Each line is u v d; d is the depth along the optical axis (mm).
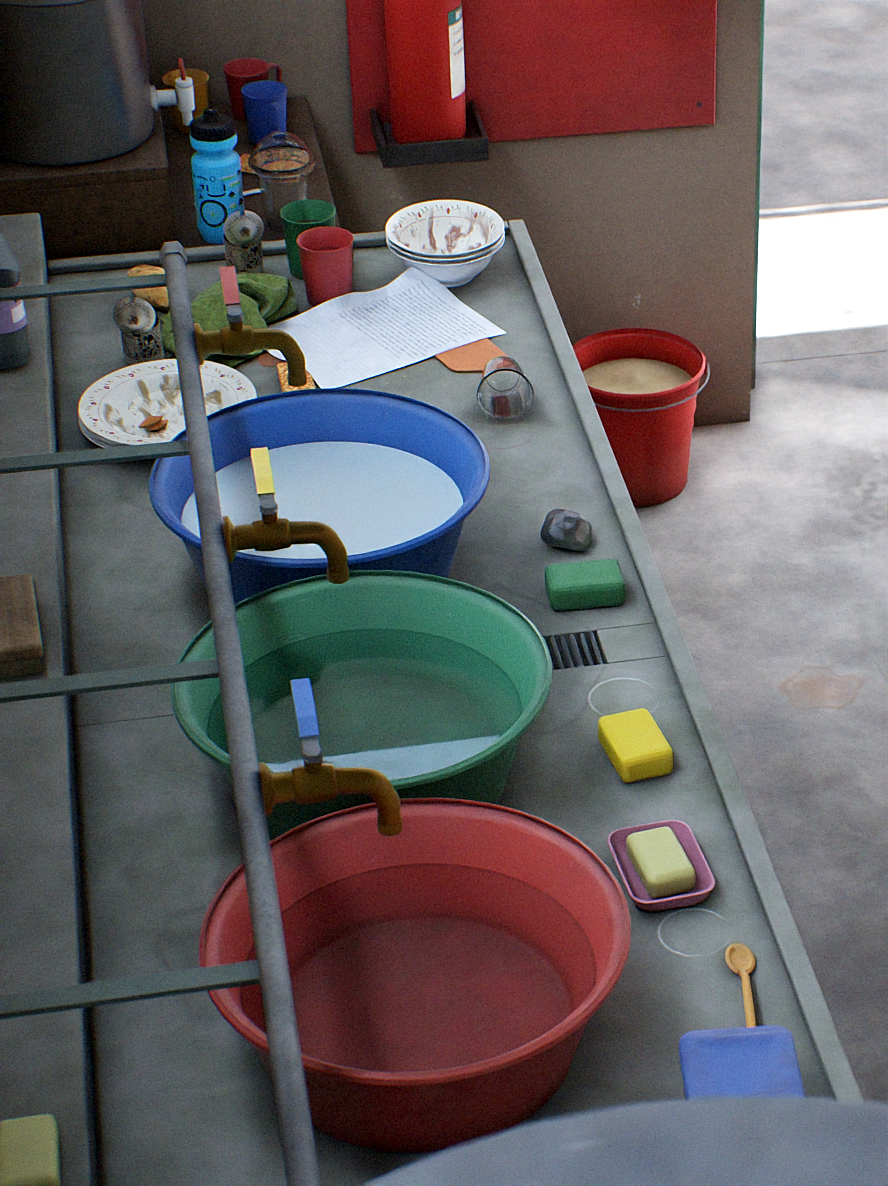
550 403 3655
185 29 4564
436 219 3985
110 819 2898
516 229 4061
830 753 4350
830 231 5921
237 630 2602
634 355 5027
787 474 5067
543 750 3010
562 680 3122
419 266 3888
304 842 2647
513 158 4824
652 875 2781
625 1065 2597
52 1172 2308
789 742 4373
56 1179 2307
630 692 3104
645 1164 1241
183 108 4163
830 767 4319
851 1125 1262
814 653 4582
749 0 4762
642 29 4734
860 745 4369
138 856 2847
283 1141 2040
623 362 5002
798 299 5653
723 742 3004
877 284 5715
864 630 4641
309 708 2437
